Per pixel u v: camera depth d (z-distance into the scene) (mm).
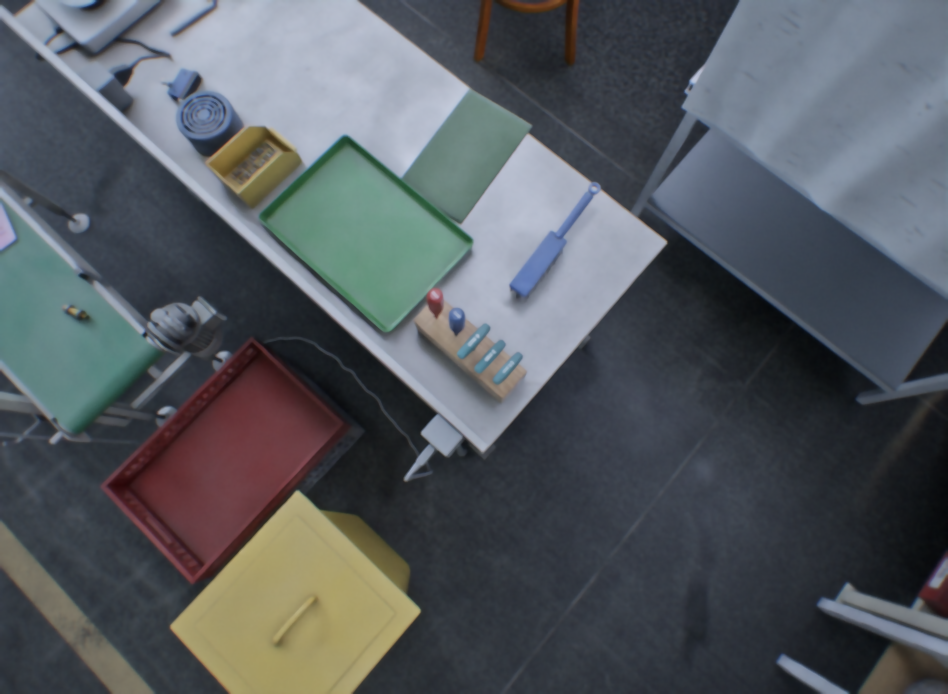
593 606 1886
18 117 2317
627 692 1827
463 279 1245
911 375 2062
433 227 1268
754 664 1845
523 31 2407
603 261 1254
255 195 1261
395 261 1250
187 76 1340
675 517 1951
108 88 1268
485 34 2258
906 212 1274
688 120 1551
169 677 1841
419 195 1261
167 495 1756
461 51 2385
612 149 2277
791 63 1189
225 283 2151
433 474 1987
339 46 1384
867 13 1010
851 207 1356
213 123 1258
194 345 1616
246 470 1773
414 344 1212
